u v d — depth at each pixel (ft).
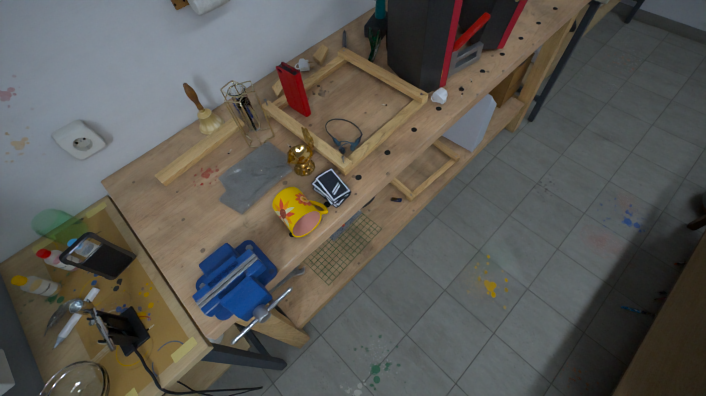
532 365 4.676
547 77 7.584
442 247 5.650
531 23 3.849
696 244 5.420
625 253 5.410
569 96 7.244
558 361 4.683
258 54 3.440
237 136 3.222
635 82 7.333
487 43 3.487
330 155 2.881
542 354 4.739
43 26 2.178
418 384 4.642
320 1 3.593
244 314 2.129
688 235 5.504
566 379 4.568
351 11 4.002
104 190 3.138
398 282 5.392
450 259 5.535
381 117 3.233
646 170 6.180
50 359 2.437
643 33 8.144
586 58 7.825
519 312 5.045
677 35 8.027
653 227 5.608
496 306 5.110
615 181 6.100
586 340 4.798
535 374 4.619
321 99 3.411
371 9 4.190
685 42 7.884
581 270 5.311
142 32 2.584
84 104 2.601
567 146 6.566
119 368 2.375
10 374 2.012
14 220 2.753
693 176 6.057
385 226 5.018
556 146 6.582
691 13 7.649
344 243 4.918
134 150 3.109
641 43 7.965
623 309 4.981
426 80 3.195
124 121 2.887
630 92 7.192
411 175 5.457
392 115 3.238
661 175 6.107
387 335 4.994
